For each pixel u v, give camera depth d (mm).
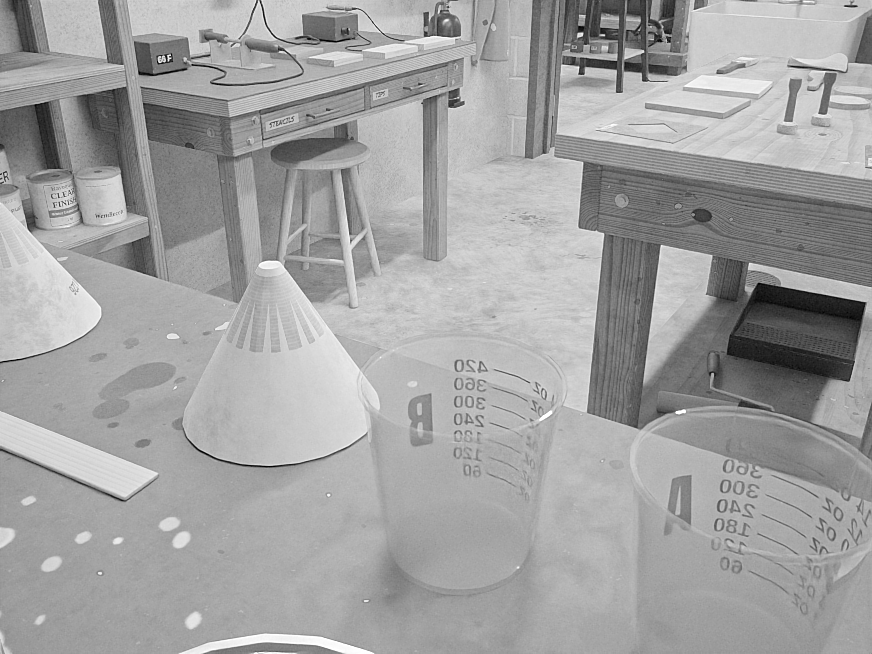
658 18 8680
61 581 429
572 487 500
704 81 1903
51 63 2037
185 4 2615
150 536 460
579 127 1552
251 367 520
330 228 3501
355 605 415
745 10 3631
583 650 390
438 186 3116
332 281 3074
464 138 4247
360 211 2971
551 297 2956
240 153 2174
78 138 2414
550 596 421
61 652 388
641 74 6922
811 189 1313
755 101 1767
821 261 1384
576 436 548
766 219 1407
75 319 670
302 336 528
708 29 3275
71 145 2401
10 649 390
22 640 394
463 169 4314
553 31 4390
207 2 2685
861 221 1328
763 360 2116
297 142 2885
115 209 2125
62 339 656
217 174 2898
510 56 4434
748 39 3212
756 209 1409
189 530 464
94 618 407
